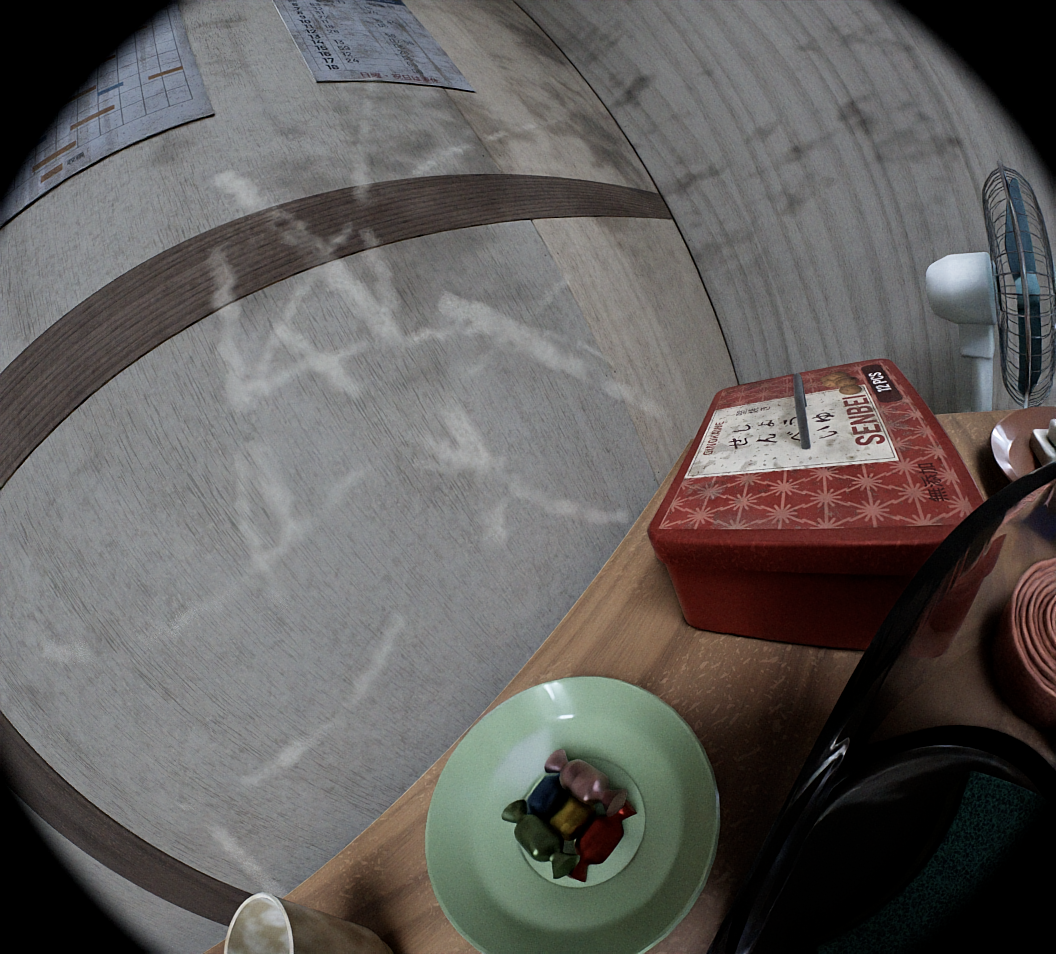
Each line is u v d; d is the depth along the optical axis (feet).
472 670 0.810
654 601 0.779
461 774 0.483
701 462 0.664
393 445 0.705
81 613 0.247
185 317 0.397
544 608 0.971
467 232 0.814
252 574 0.505
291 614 0.549
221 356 0.461
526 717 0.564
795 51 0.517
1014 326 0.543
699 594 0.564
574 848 0.329
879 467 0.357
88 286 0.226
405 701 0.688
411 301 0.722
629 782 0.420
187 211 0.345
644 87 1.190
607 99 1.372
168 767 0.300
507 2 0.880
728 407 0.816
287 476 0.560
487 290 0.861
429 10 0.582
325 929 0.174
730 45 0.697
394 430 0.706
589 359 1.124
